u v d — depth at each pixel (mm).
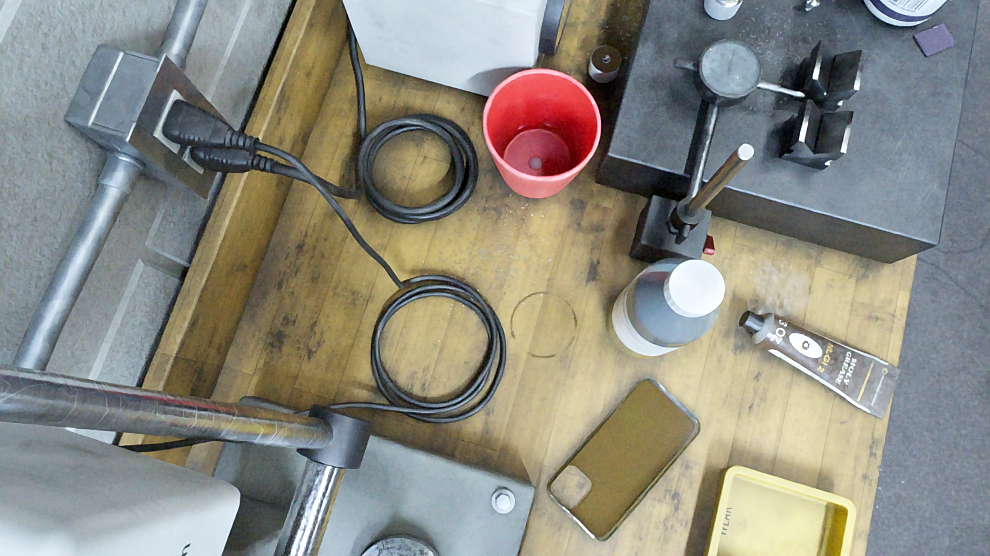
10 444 223
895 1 595
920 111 607
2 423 250
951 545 1429
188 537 227
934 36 620
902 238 589
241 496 565
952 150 599
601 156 686
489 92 679
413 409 626
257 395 640
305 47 622
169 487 231
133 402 222
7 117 369
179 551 223
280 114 611
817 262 661
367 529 570
